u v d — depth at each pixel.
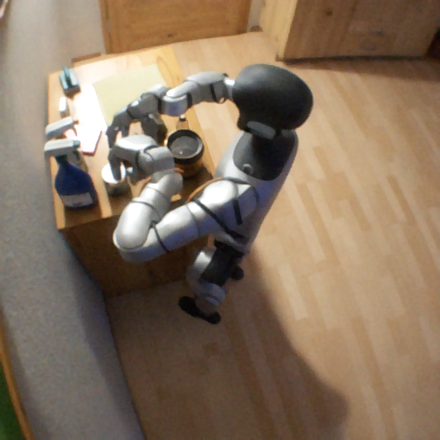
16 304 0.587
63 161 0.853
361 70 2.575
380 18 2.192
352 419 1.581
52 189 1.142
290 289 1.838
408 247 1.995
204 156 1.151
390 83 2.560
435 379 1.678
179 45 2.487
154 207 0.720
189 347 1.679
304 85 0.622
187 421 1.532
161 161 0.753
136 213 0.707
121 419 1.155
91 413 0.822
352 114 2.362
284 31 2.225
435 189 2.189
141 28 2.277
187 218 0.705
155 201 0.730
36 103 1.078
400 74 2.631
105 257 1.312
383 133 2.326
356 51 2.485
